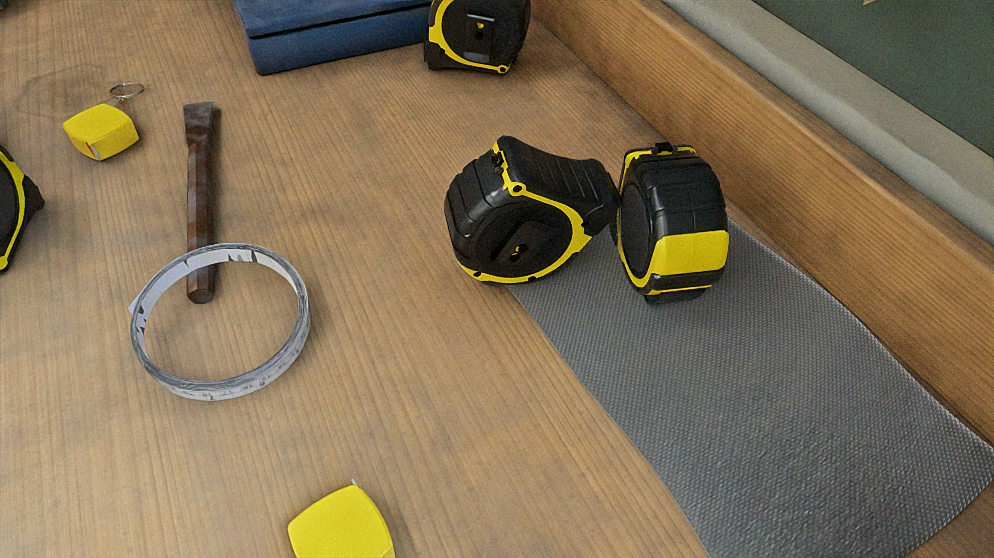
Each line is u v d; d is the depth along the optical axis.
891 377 0.373
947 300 0.342
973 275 0.325
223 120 0.523
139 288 0.411
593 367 0.375
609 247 0.437
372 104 0.539
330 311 0.401
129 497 0.325
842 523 0.319
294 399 0.361
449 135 0.514
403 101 0.542
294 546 0.293
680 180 0.359
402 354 0.381
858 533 0.316
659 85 0.496
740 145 0.440
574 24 0.573
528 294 0.409
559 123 0.525
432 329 0.393
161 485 0.329
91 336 0.387
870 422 0.355
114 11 0.633
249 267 0.423
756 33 0.429
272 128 0.517
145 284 0.413
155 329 0.391
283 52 0.555
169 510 0.321
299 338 0.371
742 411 0.359
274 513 0.321
